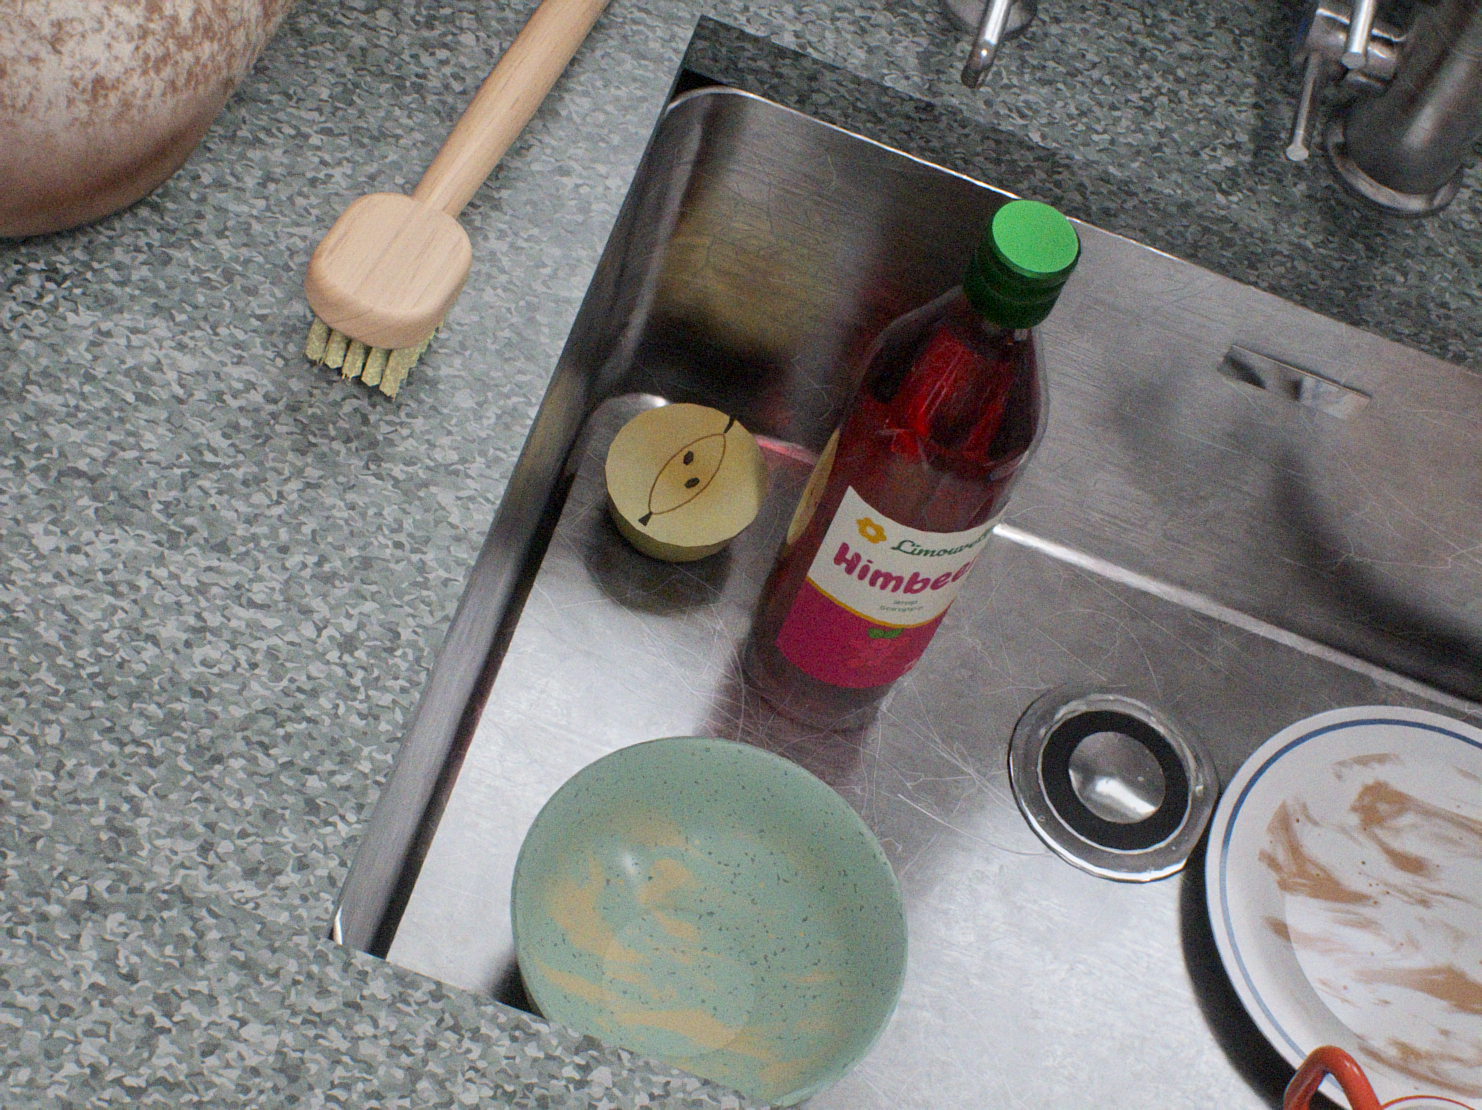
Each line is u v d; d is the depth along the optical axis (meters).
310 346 0.890
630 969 1.053
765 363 1.170
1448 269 1.047
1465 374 1.066
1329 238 1.041
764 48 1.030
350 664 0.848
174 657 0.835
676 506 1.136
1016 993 1.093
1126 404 1.130
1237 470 1.144
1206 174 1.043
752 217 1.103
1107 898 1.126
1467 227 1.061
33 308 0.888
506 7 1.003
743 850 1.073
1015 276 0.912
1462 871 1.169
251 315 0.907
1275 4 1.101
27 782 0.803
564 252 0.951
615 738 1.111
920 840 1.119
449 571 0.874
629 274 1.119
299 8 0.980
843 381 1.166
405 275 0.876
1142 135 1.046
